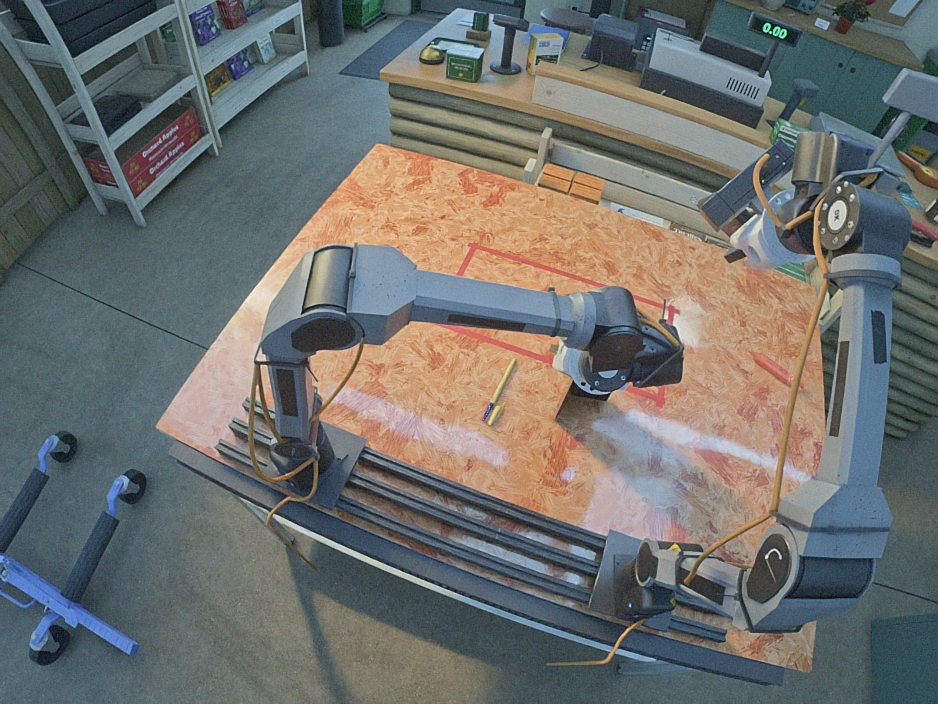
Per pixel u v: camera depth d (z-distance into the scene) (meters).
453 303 0.445
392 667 1.383
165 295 2.088
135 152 2.283
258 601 1.454
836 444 0.316
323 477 0.760
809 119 1.615
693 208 1.478
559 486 0.809
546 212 1.170
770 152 0.469
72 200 2.358
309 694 1.314
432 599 1.508
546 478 0.815
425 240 1.092
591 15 3.273
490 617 1.487
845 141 0.342
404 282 0.440
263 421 0.836
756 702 1.335
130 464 1.654
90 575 1.337
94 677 1.240
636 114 1.322
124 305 2.045
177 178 2.546
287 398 0.566
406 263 0.453
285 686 1.319
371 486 0.768
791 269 1.315
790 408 0.350
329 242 1.073
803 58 2.680
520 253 1.089
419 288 0.441
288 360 0.500
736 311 1.046
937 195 1.449
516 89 1.457
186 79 2.174
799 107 2.951
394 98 1.593
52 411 1.730
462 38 1.663
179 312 2.042
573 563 0.722
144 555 1.484
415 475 0.783
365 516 0.742
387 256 0.454
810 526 0.304
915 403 1.706
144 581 1.436
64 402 1.758
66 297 2.052
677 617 0.679
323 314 0.415
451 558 0.736
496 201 1.180
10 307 1.999
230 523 1.583
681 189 1.432
